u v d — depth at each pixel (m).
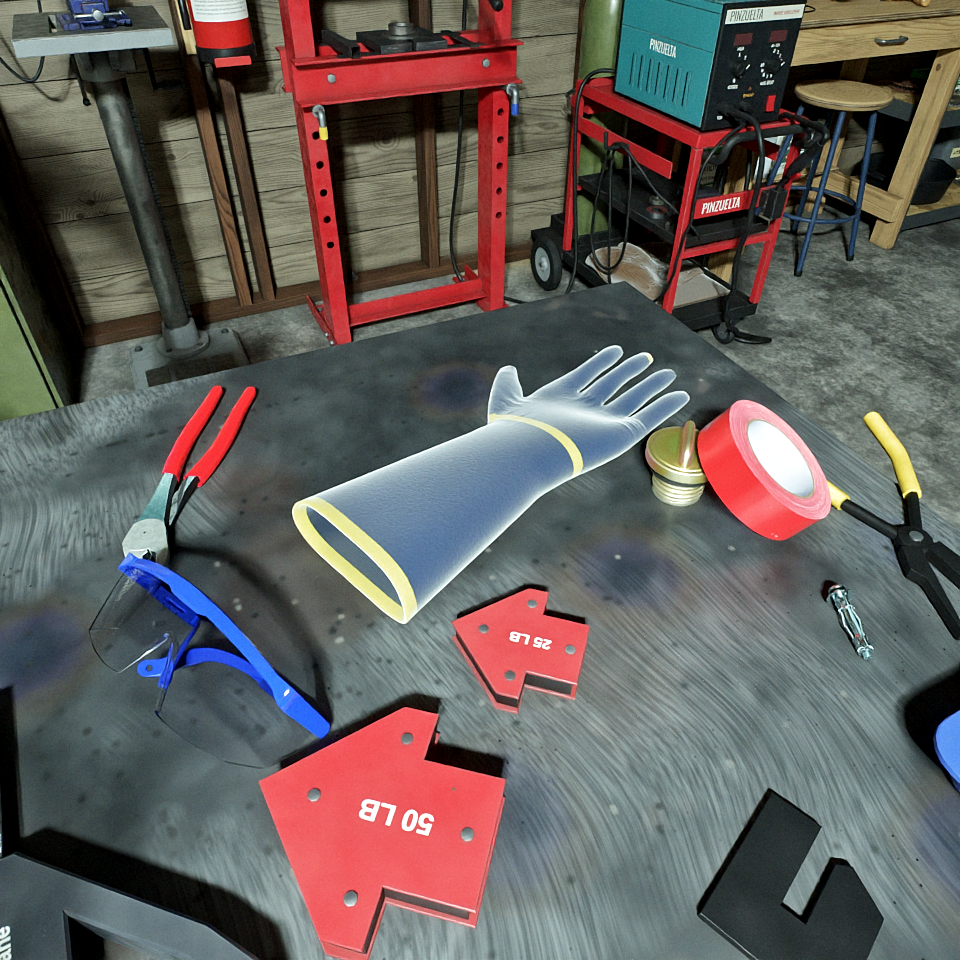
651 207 2.194
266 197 2.390
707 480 0.480
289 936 0.306
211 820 0.341
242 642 0.350
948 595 0.448
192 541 0.476
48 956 0.282
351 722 0.380
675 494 0.499
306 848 0.313
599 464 0.524
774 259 2.893
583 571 0.460
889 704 0.391
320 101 1.834
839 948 0.299
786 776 0.360
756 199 1.839
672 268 2.032
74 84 1.991
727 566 0.464
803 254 2.735
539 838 0.337
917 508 0.493
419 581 0.412
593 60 2.257
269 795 0.330
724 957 0.301
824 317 2.544
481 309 2.561
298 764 0.341
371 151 2.448
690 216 1.939
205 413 0.566
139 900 0.297
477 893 0.300
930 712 0.387
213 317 2.462
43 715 0.381
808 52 2.215
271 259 2.520
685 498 0.499
